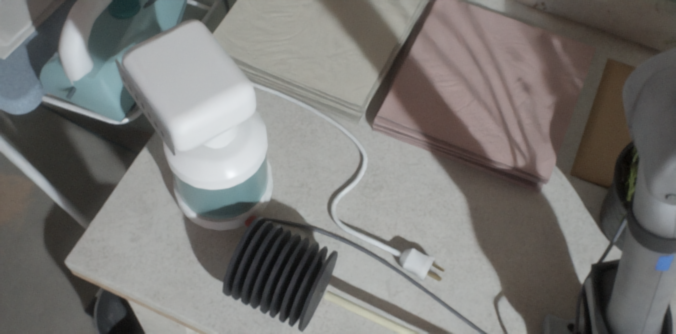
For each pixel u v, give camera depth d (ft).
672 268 1.874
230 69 2.397
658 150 1.419
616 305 2.200
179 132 2.310
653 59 1.489
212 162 2.667
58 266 6.036
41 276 5.991
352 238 2.986
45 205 6.308
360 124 3.259
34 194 6.358
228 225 2.945
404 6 3.459
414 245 2.975
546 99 3.241
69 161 6.525
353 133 3.235
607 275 2.462
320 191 3.090
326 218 3.029
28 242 6.136
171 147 2.355
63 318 5.821
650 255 1.831
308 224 3.014
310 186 3.101
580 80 3.295
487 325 2.816
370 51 3.324
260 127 2.777
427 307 2.847
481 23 3.450
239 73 2.396
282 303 2.610
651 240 1.756
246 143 2.708
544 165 3.075
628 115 1.526
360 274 2.910
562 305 2.860
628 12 3.399
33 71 3.376
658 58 1.482
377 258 2.928
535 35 3.419
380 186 3.107
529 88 3.269
